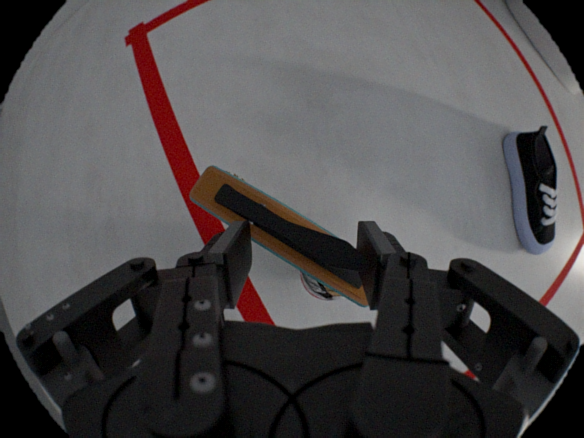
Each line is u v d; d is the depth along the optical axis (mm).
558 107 263
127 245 246
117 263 245
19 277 239
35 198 245
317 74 255
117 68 252
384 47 258
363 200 251
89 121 250
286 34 256
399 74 256
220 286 85
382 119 254
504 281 60
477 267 69
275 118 252
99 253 245
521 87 261
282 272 247
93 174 247
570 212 256
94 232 245
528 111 260
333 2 259
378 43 258
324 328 54
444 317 72
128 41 254
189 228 247
